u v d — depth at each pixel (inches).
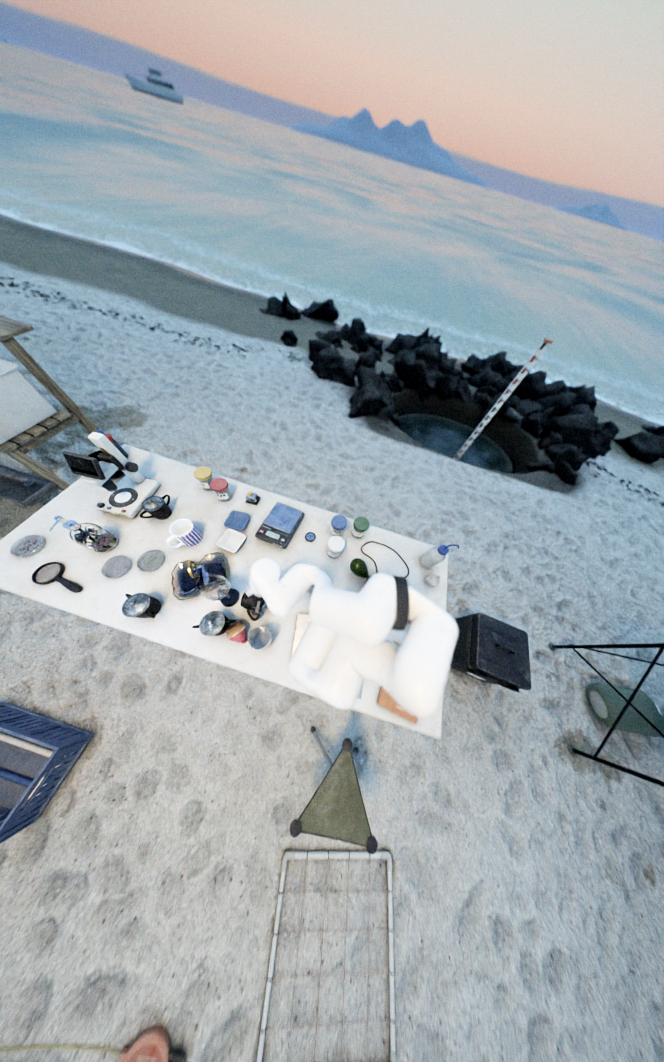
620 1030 36.87
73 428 80.80
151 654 52.04
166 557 35.66
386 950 37.29
